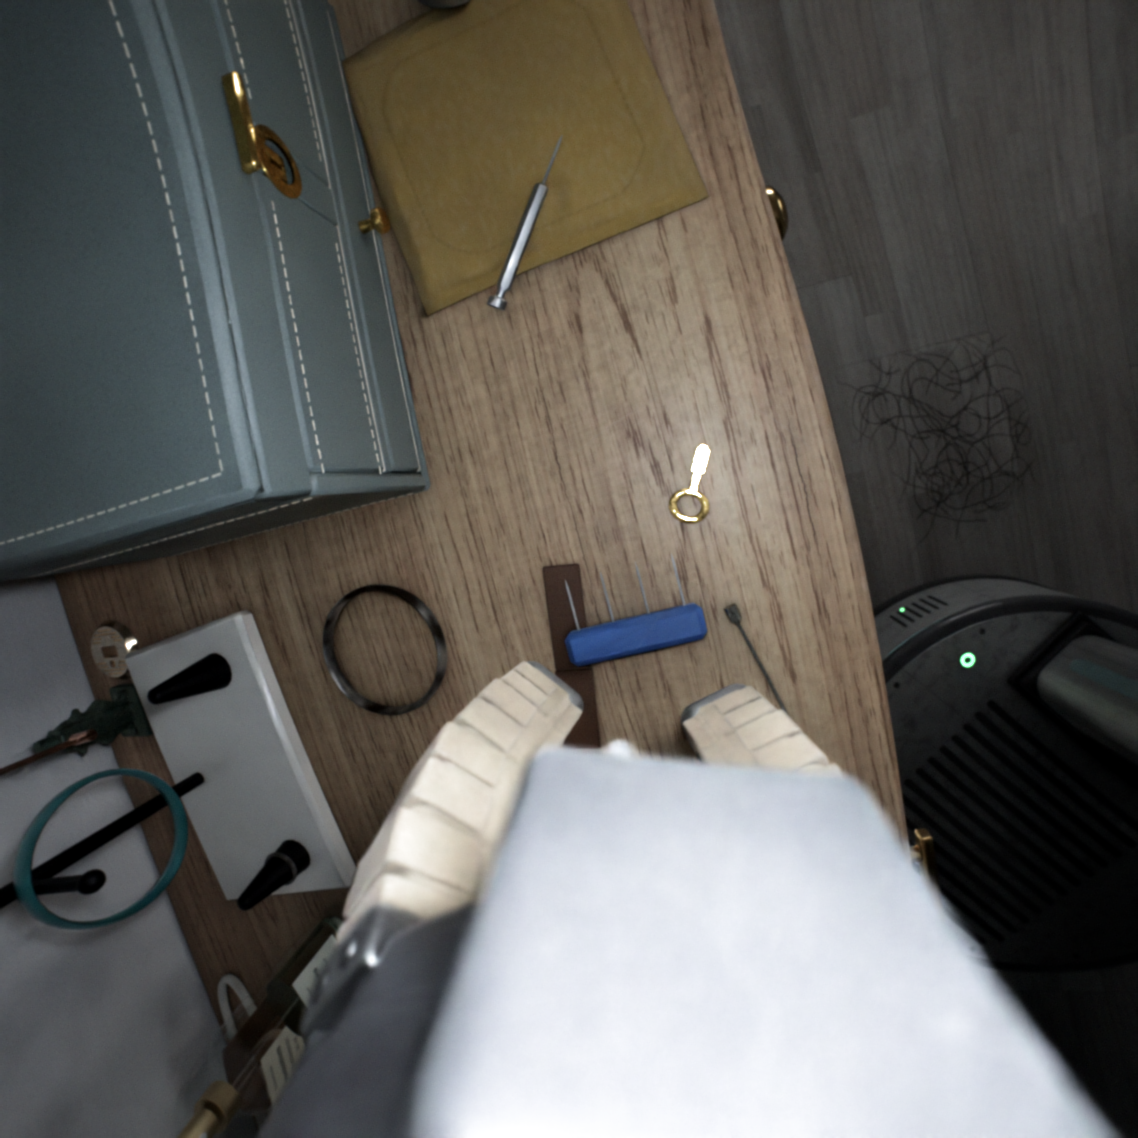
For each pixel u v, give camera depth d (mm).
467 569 274
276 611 300
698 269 234
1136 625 645
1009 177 802
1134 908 692
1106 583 857
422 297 257
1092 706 563
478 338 257
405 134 244
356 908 78
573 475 258
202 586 308
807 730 253
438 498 272
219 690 299
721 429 242
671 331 240
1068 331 816
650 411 247
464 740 114
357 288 230
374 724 297
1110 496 837
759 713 142
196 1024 356
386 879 75
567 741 272
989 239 820
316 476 184
